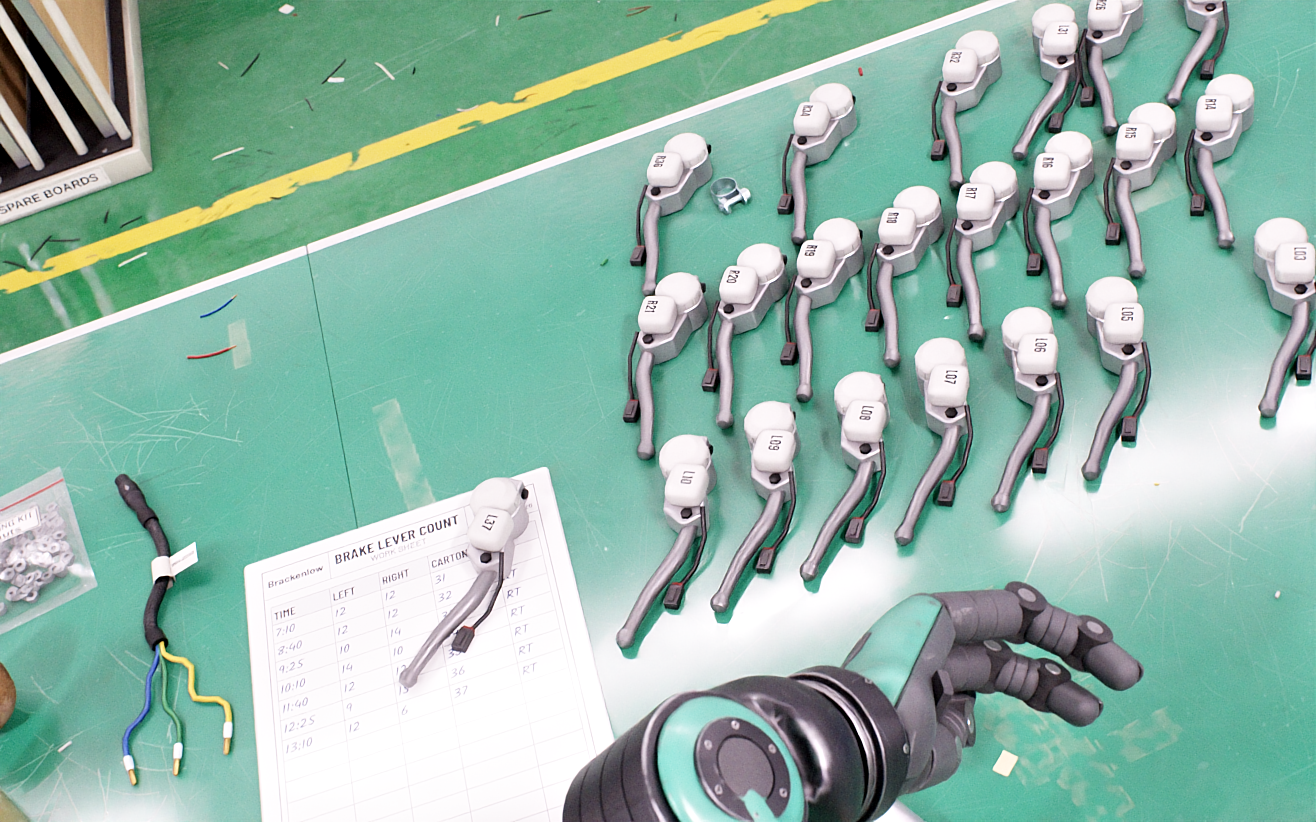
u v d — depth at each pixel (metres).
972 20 1.395
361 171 2.790
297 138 2.888
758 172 1.332
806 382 1.165
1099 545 1.040
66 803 1.086
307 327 1.330
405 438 1.229
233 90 3.024
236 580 1.177
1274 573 1.001
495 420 1.221
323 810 1.038
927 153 1.303
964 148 1.297
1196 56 1.287
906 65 1.376
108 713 1.126
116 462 1.279
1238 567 1.009
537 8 2.981
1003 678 0.855
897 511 1.090
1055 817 0.933
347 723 1.076
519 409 1.223
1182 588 1.008
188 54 3.132
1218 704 0.955
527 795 1.013
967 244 1.209
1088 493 1.067
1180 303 1.151
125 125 2.889
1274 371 1.081
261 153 2.883
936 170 1.288
